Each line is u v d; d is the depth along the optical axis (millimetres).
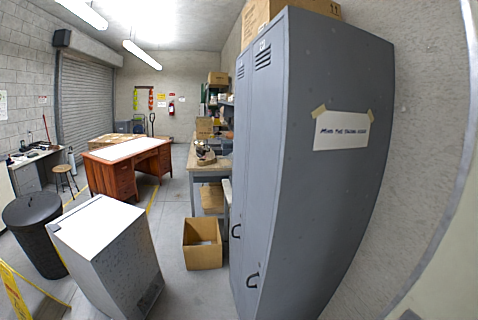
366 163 450
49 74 2133
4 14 929
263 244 460
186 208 2222
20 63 1430
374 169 465
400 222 378
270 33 449
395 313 106
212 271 1226
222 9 2764
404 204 381
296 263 442
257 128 562
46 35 1880
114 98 5061
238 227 810
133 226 796
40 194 902
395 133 454
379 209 475
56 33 2043
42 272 592
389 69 438
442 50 275
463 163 96
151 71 5328
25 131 1615
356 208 469
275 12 547
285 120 374
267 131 477
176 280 1076
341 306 481
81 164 3062
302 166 394
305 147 389
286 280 448
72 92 2827
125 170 1977
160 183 2771
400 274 304
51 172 2009
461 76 230
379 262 403
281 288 451
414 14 338
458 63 234
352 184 446
